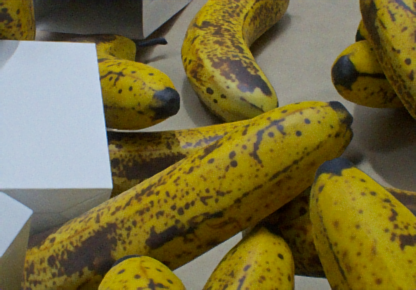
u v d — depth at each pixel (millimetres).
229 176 405
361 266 336
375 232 338
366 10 559
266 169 405
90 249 420
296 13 743
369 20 556
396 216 345
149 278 366
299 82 657
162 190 411
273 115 414
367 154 584
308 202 420
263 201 407
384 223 341
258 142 407
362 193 347
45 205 470
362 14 566
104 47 625
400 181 561
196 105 637
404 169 570
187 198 407
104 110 531
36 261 435
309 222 417
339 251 341
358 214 342
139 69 529
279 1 702
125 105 521
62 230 433
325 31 717
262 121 413
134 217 412
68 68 497
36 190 459
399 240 339
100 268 418
